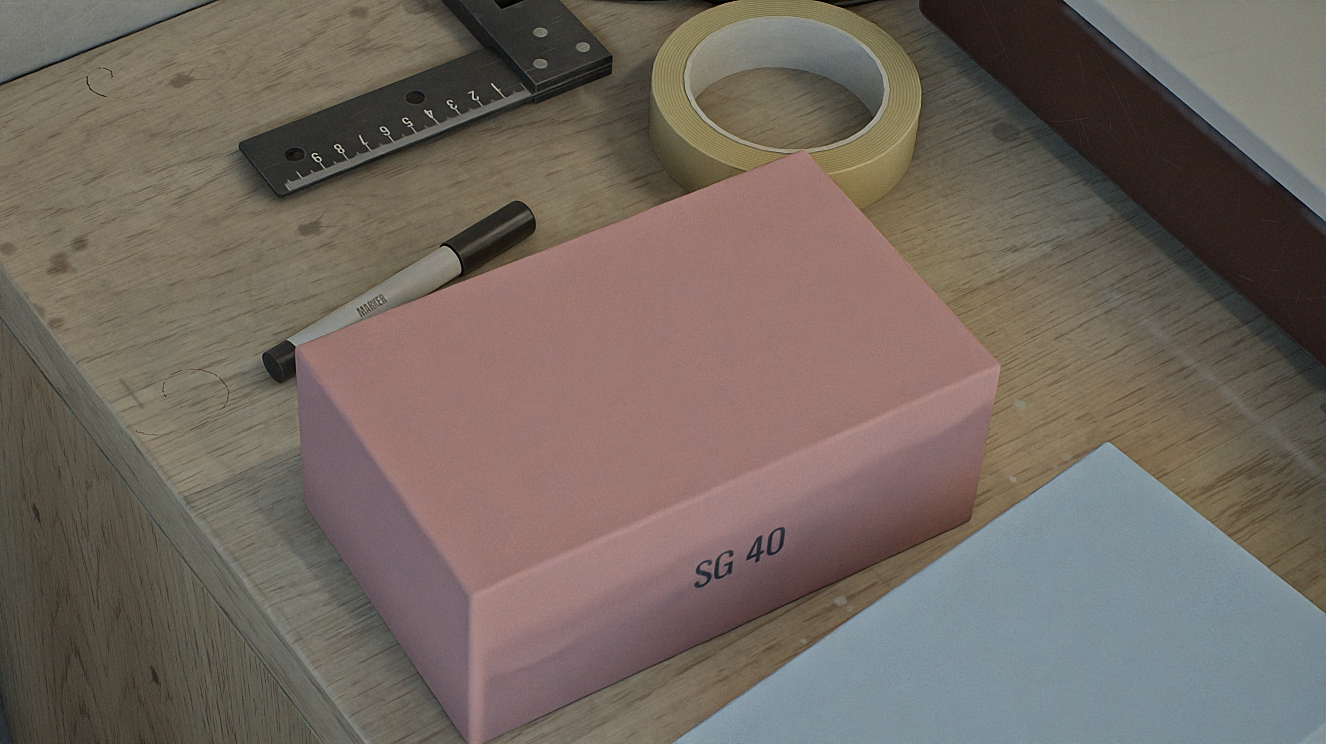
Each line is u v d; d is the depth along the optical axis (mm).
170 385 1056
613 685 976
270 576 999
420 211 1123
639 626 959
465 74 1167
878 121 1133
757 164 1113
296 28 1191
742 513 947
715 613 980
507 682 939
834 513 978
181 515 1026
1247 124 1052
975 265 1118
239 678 1049
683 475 933
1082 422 1066
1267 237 1067
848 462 961
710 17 1170
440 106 1154
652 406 953
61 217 1111
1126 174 1123
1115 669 889
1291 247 1058
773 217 1015
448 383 955
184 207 1118
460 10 1193
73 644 1240
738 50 1177
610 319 978
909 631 895
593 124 1161
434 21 1198
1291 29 1089
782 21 1172
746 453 941
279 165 1127
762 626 995
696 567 954
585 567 919
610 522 919
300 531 1013
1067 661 891
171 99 1159
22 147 1136
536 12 1188
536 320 976
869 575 1013
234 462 1033
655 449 940
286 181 1121
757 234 1009
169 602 1086
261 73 1172
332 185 1130
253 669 1030
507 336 971
